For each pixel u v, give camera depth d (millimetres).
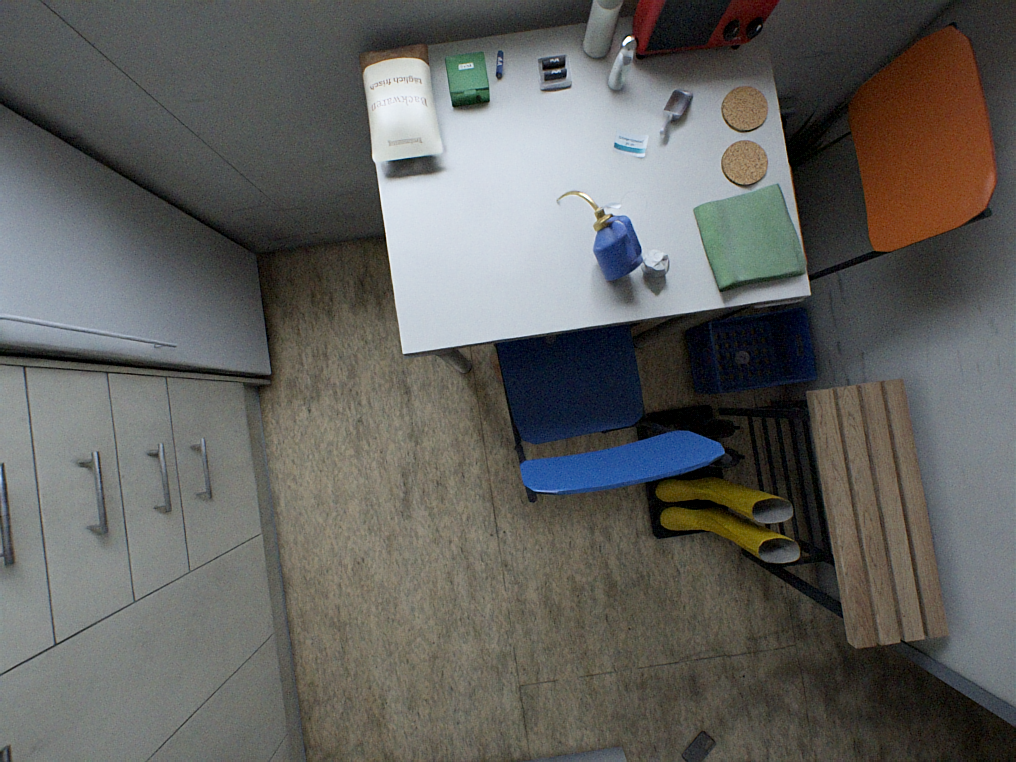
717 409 1404
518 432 960
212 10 602
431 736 1372
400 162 678
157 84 710
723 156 672
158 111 767
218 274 1167
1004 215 753
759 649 1380
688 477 1393
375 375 1409
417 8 643
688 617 1383
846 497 948
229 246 1237
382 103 620
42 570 667
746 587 1386
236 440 1188
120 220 872
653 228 674
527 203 675
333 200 1155
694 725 1372
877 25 811
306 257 1421
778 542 1092
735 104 674
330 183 1073
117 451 825
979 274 805
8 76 657
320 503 1396
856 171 1029
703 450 646
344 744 1372
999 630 861
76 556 721
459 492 1396
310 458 1401
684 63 682
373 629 1383
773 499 1086
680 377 1407
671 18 598
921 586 942
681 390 1406
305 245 1411
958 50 634
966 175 647
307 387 1408
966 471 880
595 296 671
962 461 884
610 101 680
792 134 1159
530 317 670
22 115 733
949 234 846
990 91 747
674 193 676
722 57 682
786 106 992
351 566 1390
